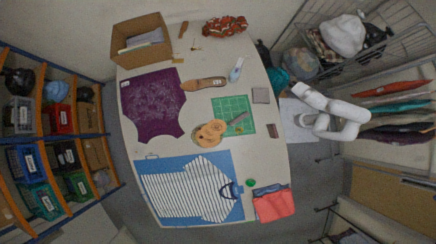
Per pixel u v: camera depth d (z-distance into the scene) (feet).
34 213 1.474
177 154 2.818
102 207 4.747
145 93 2.846
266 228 5.342
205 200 2.707
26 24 0.973
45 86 2.889
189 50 2.958
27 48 1.667
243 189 2.739
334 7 2.192
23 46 1.502
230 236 5.314
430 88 1.192
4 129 1.672
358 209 3.705
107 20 2.228
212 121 2.524
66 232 2.180
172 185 2.728
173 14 2.672
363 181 4.111
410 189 1.707
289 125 3.151
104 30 2.556
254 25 3.538
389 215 2.076
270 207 2.459
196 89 2.826
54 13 1.221
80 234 2.651
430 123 1.169
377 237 1.855
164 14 2.603
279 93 4.444
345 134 1.661
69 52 2.832
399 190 2.159
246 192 2.765
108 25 2.422
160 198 2.705
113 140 5.626
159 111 2.823
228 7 2.637
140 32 2.901
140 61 2.680
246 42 2.975
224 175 2.751
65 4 1.158
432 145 1.239
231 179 2.754
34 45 1.747
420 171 1.471
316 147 5.614
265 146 2.829
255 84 2.907
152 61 2.825
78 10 1.513
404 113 1.843
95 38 2.736
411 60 1.457
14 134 1.618
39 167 2.052
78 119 4.172
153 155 2.738
